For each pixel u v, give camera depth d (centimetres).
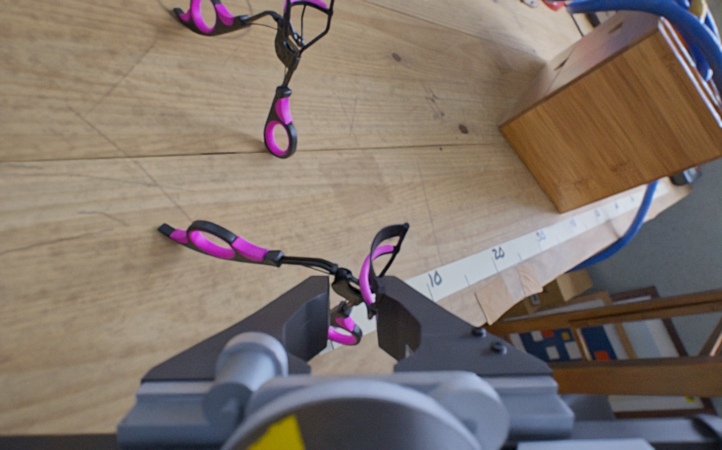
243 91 25.6
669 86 35.3
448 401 6.8
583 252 48.6
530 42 66.8
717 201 106.0
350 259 25.9
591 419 87.1
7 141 16.9
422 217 32.0
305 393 6.4
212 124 23.3
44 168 17.3
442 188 35.3
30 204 16.5
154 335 17.5
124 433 7.8
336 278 16.1
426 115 38.2
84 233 17.3
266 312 12.7
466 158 39.7
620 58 36.1
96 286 16.9
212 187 21.8
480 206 38.0
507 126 45.8
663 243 117.0
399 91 36.8
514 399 8.8
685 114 35.8
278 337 11.0
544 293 119.0
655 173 40.0
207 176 21.9
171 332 18.0
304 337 13.7
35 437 8.1
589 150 42.3
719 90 37.6
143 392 8.5
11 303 15.0
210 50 25.2
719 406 112.5
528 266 39.3
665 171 39.4
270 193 24.0
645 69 35.6
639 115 37.9
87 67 20.1
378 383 6.5
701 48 35.2
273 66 28.1
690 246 112.1
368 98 33.5
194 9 23.2
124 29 22.1
